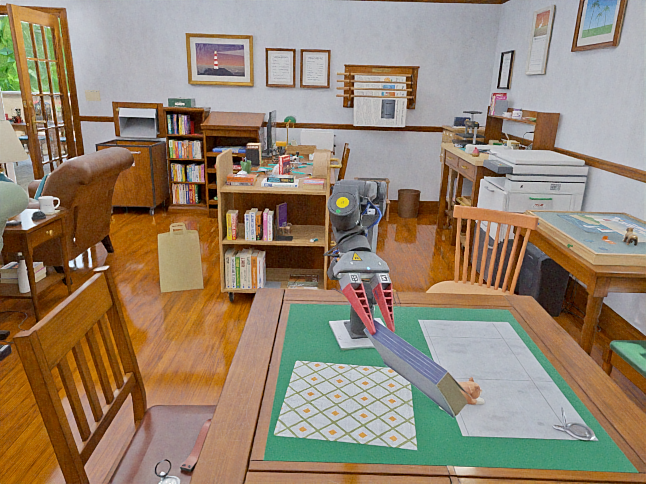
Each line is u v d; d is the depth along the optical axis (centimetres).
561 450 100.2
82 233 372.6
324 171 381.0
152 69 553.3
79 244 368.5
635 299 290.9
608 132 323.4
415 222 557.6
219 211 317.2
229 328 306.1
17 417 222.3
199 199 576.3
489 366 129.2
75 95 560.1
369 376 123.0
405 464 95.2
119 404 141.3
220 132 522.0
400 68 549.8
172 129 550.3
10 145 296.8
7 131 296.9
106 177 367.7
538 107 430.5
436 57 547.9
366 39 542.7
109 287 144.2
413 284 382.5
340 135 573.8
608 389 121.2
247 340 138.6
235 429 103.2
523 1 472.3
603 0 330.7
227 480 90.1
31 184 407.0
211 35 538.8
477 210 255.8
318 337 141.4
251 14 535.9
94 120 569.5
